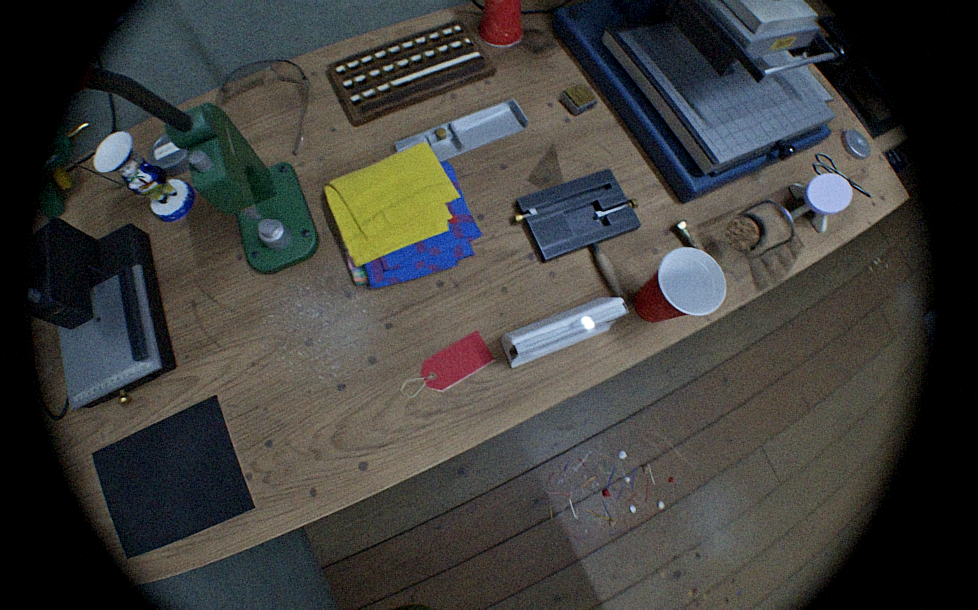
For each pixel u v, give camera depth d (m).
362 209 0.519
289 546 1.038
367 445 0.468
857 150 0.620
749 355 1.384
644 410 1.317
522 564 1.167
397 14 0.661
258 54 0.609
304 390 0.484
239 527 0.433
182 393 0.476
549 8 0.696
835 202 0.531
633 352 0.513
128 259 0.477
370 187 0.528
